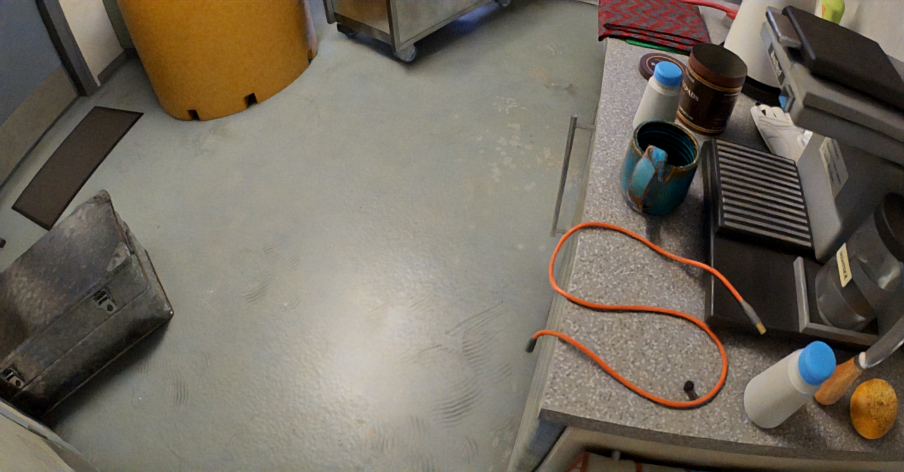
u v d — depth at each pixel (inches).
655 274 20.41
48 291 45.13
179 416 49.90
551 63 91.66
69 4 81.74
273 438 48.97
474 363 54.81
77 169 79.20
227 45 75.32
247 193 72.66
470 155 75.92
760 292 18.12
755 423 15.57
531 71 89.95
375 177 73.65
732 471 18.54
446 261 63.81
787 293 17.96
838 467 15.78
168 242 66.97
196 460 46.52
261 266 63.97
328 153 77.44
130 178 76.55
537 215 68.10
